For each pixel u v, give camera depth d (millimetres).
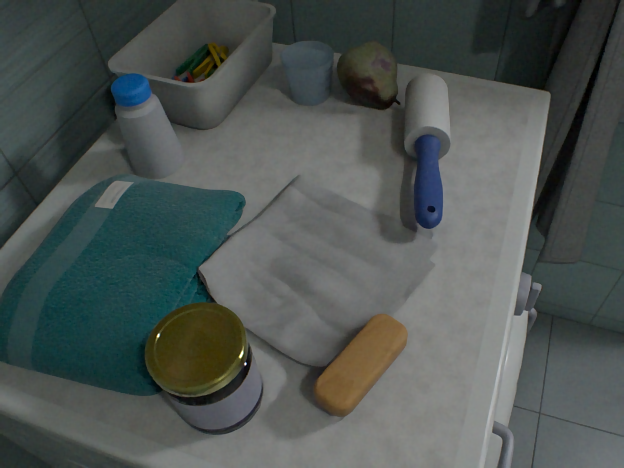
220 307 397
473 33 928
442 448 422
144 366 425
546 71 881
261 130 653
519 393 1352
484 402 445
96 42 683
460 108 675
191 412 393
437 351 473
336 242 542
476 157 621
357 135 645
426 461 416
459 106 677
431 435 429
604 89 757
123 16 718
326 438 428
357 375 424
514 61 945
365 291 506
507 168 609
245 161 620
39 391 453
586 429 1293
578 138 822
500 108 675
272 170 611
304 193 581
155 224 499
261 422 436
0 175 595
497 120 660
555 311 1468
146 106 547
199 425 415
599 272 1295
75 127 689
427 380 457
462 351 473
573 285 1362
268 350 475
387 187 593
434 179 549
